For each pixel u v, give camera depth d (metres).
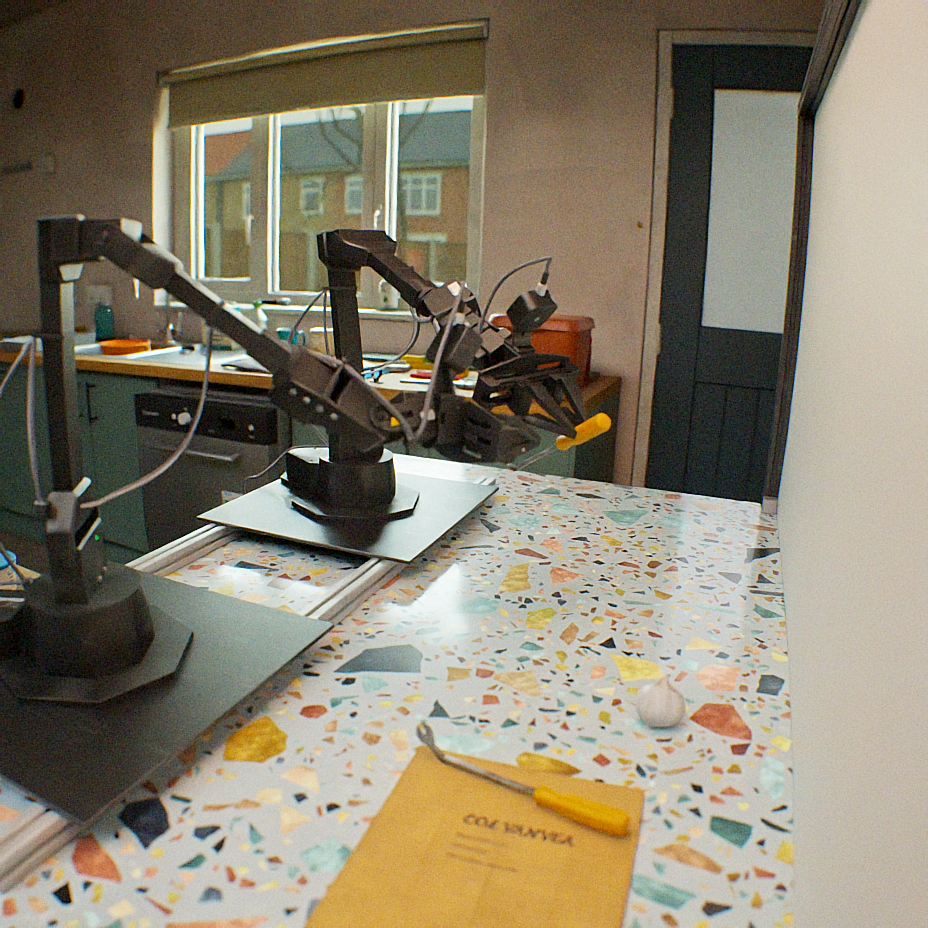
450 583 1.016
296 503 1.187
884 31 0.508
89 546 0.672
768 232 2.143
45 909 0.428
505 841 0.536
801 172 1.194
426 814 0.565
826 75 0.899
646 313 2.351
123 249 0.575
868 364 0.560
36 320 3.565
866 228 0.606
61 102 3.170
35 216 3.407
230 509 1.171
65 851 0.487
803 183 1.203
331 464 1.165
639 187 2.241
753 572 1.067
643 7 2.084
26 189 3.399
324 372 0.688
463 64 2.423
